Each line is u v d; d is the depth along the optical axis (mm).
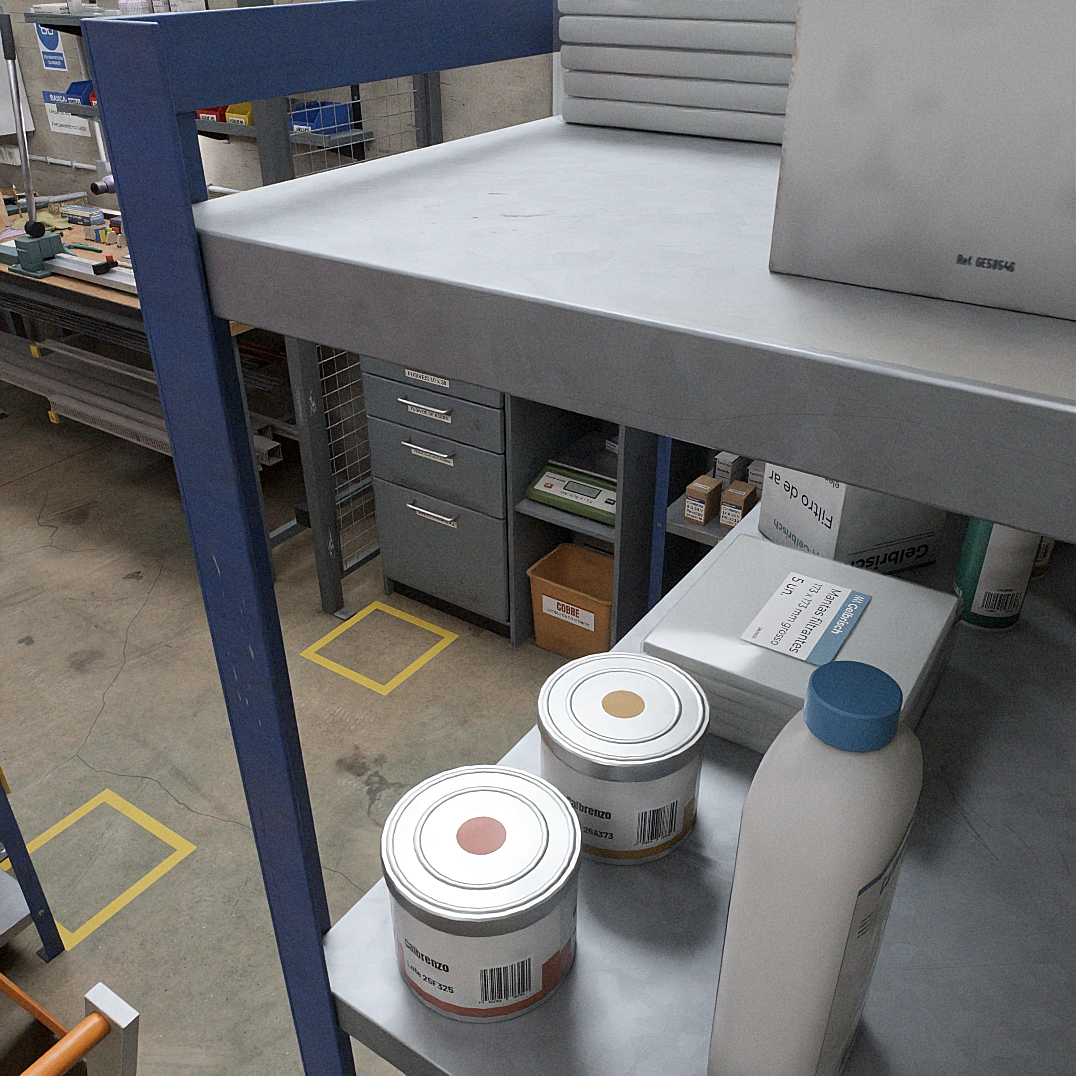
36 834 2401
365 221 334
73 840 2384
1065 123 227
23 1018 1992
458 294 277
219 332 387
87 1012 985
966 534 795
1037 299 246
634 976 542
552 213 342
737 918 418
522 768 678
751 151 435
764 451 244
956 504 222
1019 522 216
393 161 422
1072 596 847
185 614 3175
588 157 426
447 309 282
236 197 366
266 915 2197
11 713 2776
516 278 278
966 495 220
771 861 387
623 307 255
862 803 377
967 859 608
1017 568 773
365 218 338
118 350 4467
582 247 304
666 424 257
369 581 3328
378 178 393
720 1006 455
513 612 2941
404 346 298
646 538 2723
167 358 362
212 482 380
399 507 2997
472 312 277
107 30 306
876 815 378
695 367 245
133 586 3314
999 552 769
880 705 378
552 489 2740
